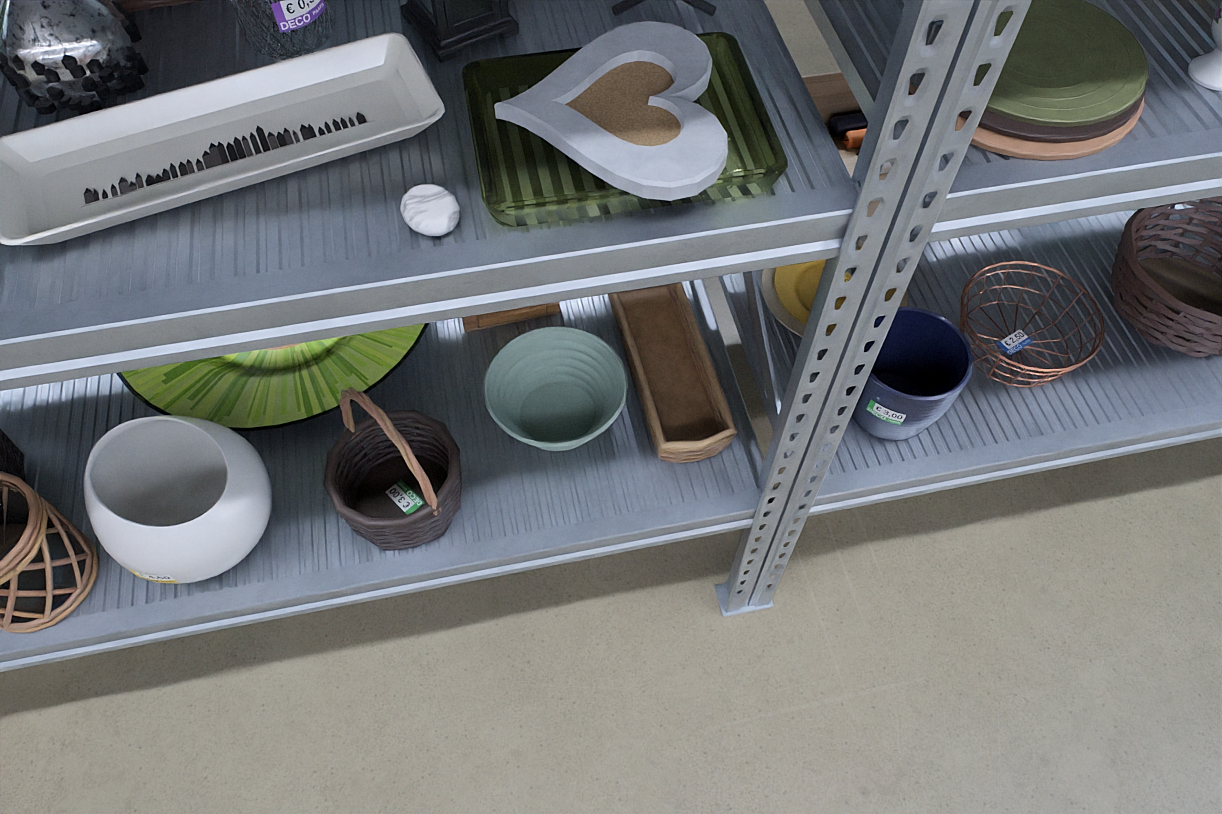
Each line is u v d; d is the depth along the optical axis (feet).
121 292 1.872
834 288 2.191
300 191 2.027
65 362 1.900
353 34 2.325
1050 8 2.306
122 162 2.044
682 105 1.985
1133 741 3.808
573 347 3.407
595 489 3.285
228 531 2.847
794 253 2.081
